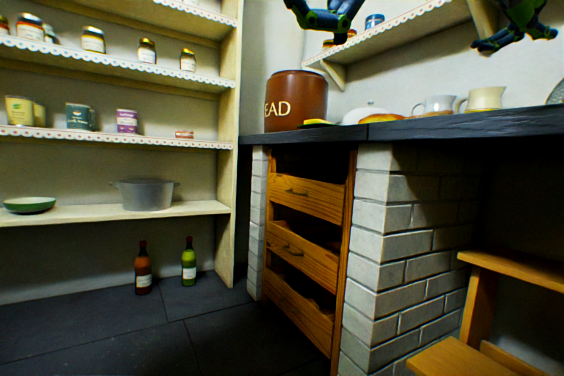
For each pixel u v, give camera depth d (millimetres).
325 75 1579
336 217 822
